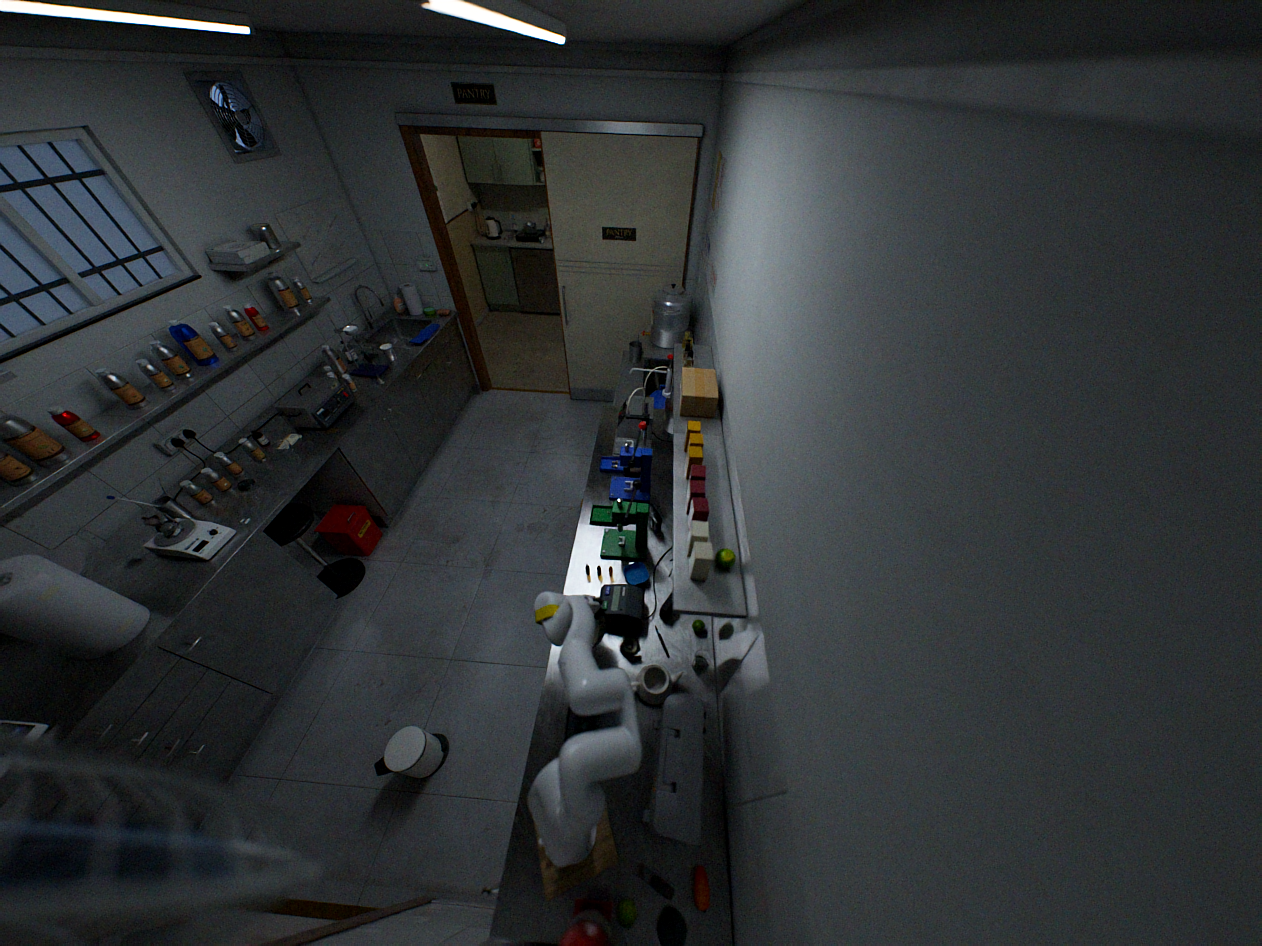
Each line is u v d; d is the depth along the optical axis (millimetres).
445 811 1798
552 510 3043
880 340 520
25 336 1495
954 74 398
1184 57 219
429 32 2031
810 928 598
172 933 232
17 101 1422
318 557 2392
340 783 1858
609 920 905
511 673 2215
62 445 1542
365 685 2154
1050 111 294
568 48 2291
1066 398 281
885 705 458
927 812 384
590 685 822
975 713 338
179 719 1573
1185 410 218
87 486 1669
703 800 1161
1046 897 272
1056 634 277
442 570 2658
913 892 395
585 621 992
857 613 530
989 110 368
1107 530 251
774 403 951
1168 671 218
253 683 1870
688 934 980
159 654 1492
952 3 427
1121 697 238
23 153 1475
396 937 1066
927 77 440
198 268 2014
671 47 2259
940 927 359
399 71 2414
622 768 770
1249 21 204
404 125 2596
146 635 1454
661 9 1062
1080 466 269
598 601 1276
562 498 3131
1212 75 207
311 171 2615
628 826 1117
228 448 2163
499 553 2762
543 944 1138
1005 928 299
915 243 462
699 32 1592
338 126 2631
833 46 743
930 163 445
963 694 351
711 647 1473
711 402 1593
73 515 1634
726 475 1419
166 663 1516
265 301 2369
